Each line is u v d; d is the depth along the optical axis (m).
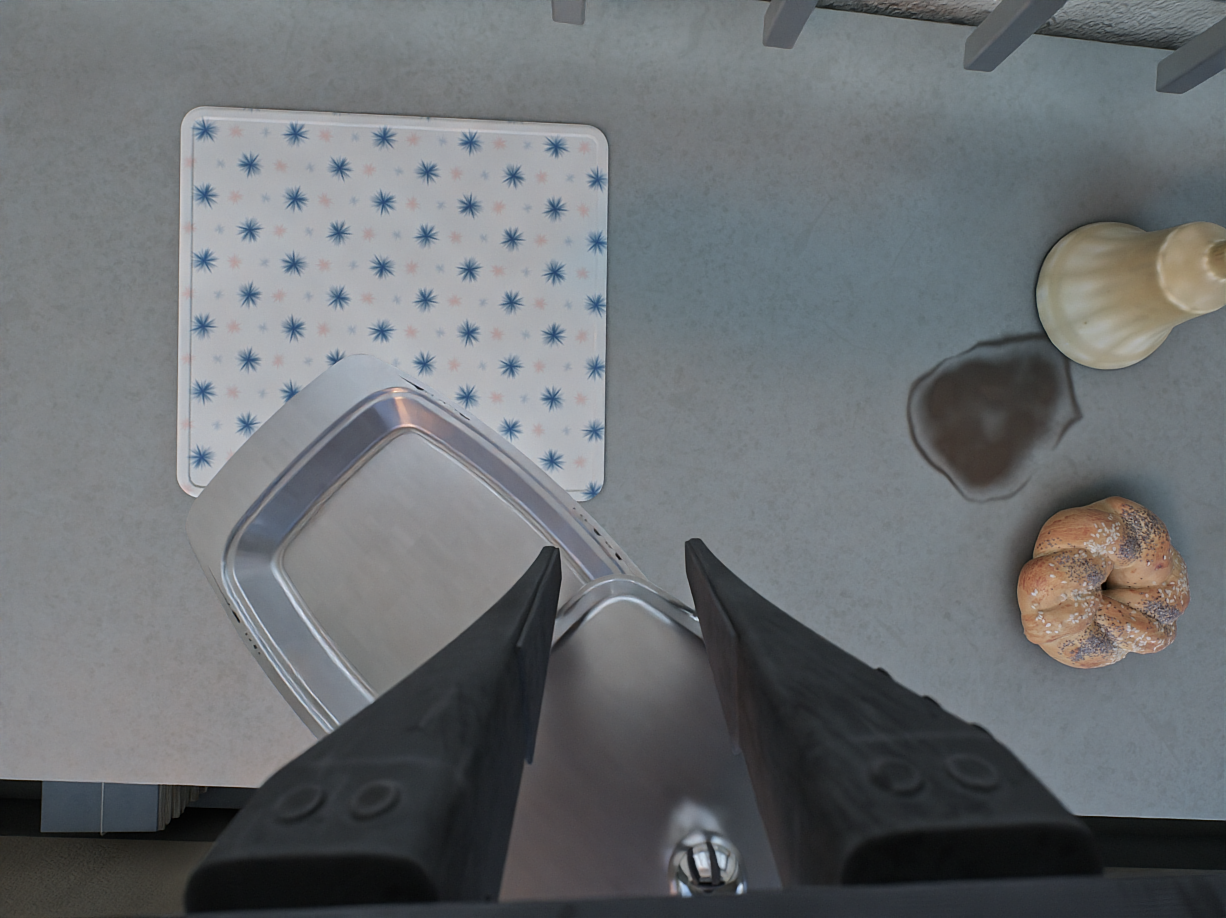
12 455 0.301
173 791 1.109
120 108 0.304
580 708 0.131
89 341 0.303
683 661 0.132
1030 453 0.335
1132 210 0.338
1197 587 0.342
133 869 1.079
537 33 0.317
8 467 0.301
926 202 0.331
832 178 0.327
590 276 0.318
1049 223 0.335
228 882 0.053
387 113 0.312
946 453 0.331
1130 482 0.339
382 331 0.311
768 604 0.106
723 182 0.324
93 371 0.303
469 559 0.184
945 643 0.332
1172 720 0.341
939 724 0.065
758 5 0.324
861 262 0.329
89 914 0.973
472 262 0.314
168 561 0.306
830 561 0.328
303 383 0.309
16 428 0.301
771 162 0.325
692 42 0.322
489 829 0.073
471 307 0.314
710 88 0.323
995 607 0.334
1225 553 0.343
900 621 0.331
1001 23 0.275
